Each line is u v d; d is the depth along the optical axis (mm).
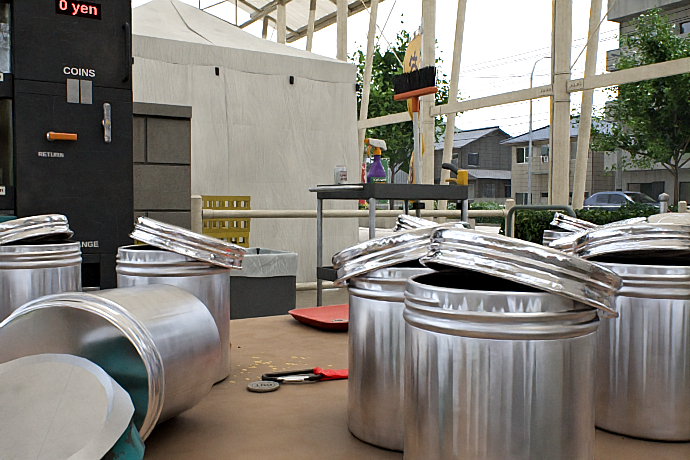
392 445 355
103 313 308
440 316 267
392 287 352
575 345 260
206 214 3278
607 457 350
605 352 387
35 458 217
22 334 307
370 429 363
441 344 266
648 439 375
